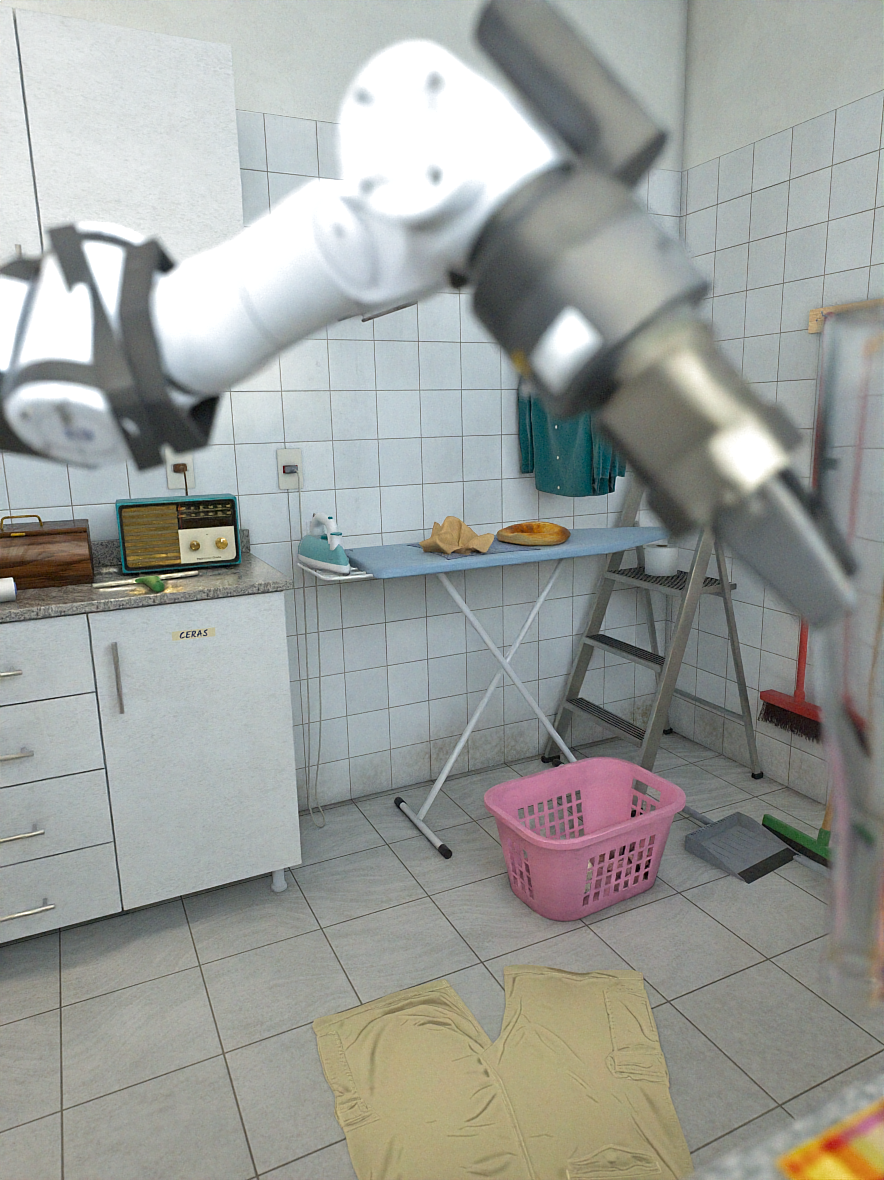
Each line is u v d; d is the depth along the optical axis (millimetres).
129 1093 1524
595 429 336
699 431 313
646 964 1846
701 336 330
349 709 2628
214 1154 1393
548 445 2551
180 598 1839
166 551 2070
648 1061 1559
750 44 2504
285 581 1941
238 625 1929
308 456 2418
